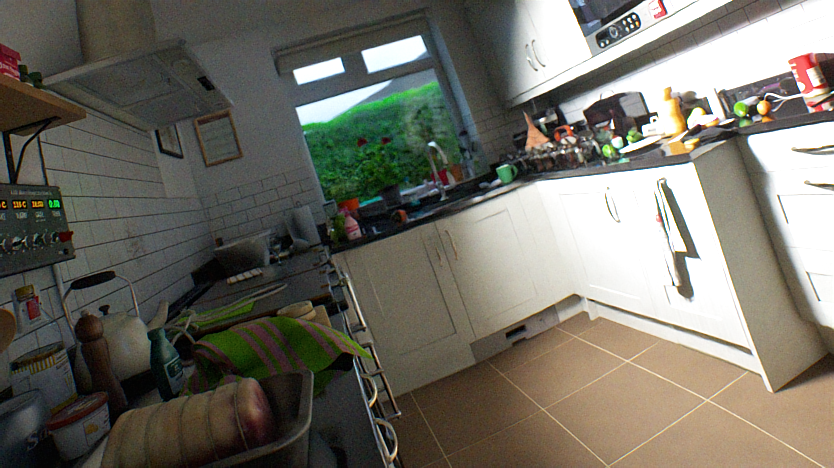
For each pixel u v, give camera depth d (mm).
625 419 1404
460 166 3260
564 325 2384
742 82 1737
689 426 1260
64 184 1138
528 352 2221
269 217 2821
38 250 829
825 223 1210
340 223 2474
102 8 1600
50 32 1317
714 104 1812
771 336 1311
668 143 1740
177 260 1910
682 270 1570
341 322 944
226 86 2987
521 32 2745
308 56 3223
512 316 2354
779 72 1558
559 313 2450
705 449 1159
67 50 1423
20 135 991
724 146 1459
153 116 1899
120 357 814
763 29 1580
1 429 556
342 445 443
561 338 2240
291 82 3310
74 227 1115
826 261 1225
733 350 1435
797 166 1256
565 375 1855
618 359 1811
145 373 837
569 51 2340
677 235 1512
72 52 1463
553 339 2264
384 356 2189
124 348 830
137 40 1598
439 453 1577
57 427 564
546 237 2501
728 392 1333
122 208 1503
